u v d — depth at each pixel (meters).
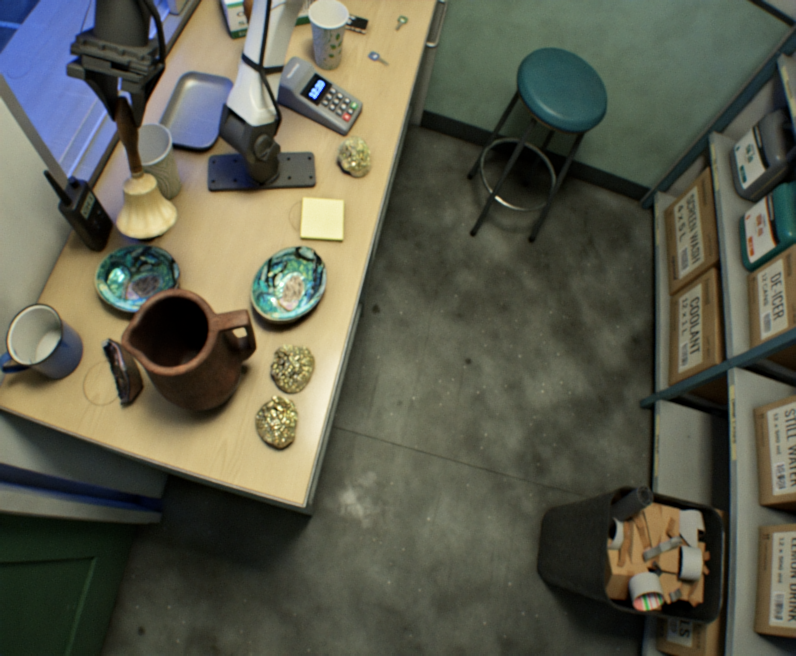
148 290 0.751
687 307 1.754
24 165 0.623
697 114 1.729
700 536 1.259
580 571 1.269
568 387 1.839
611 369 1.895
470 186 2.082
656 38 1.522
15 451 0.736
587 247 2.074
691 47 1.510
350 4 1.049
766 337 1.351
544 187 2.147
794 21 1.294
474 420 1.737
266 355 0.755
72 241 0.765
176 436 0.693
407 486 1.623
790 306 1.281
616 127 1.893
